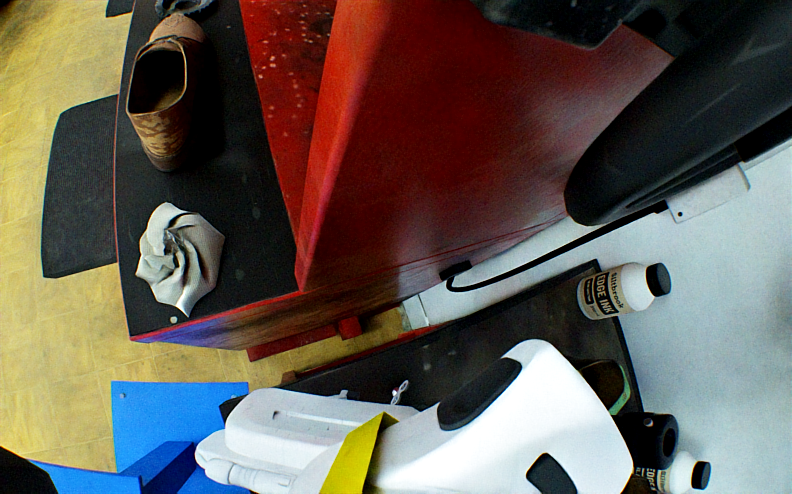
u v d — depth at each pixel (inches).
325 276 10.52
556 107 4.15
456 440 2.81
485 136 4.51
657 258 13.74
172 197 11.68
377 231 7.56
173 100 11.73
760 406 8.26
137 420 32.76
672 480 10.37
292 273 12.23
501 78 3.17
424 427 3.44
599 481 2.79
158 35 11.78
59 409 29.63
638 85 3.95
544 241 21.49
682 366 12.89
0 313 29.56
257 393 7.34
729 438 9.77
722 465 9.91
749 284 9.02
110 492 11.38
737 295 9.67
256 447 5.19
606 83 3.73
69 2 47.23
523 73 3.16
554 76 3.33
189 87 10.81
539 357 3.20
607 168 2.22
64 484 10.50
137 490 11.96
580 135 5.52
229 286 11.39
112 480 11.66
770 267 7.92
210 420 35.76
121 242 10.56
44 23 43.63
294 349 42.20
